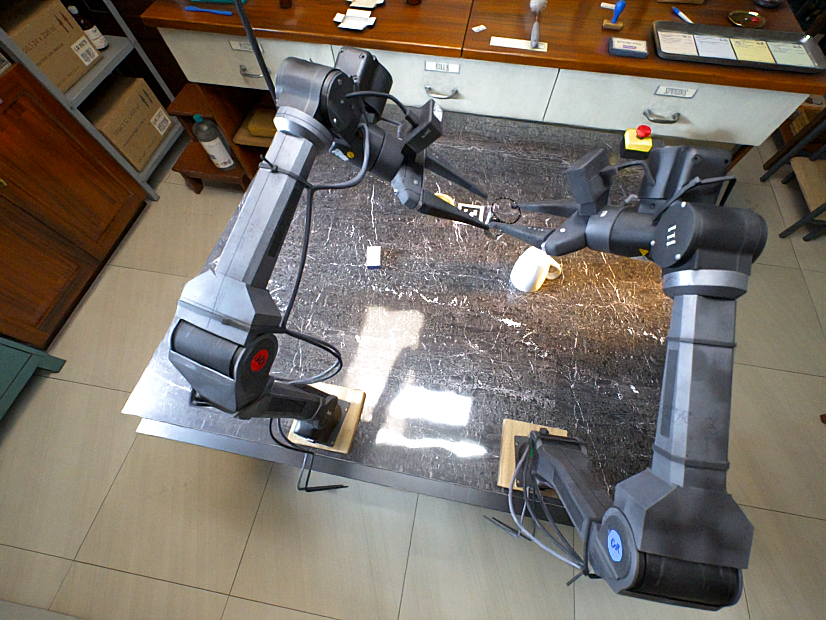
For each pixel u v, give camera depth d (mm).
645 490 279
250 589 1211
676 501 261
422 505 1326
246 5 1156
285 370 779
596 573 348
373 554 1257
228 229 952
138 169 1877
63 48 1486
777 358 1590
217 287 321
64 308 1576
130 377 1538
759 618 1182
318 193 1011
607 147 1102
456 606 1193
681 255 277
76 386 1520
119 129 1747
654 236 319
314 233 948
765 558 1257
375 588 1214
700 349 271
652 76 1031
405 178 435
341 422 710
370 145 410
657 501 262
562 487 463
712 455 262
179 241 1865
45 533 1281
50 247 1490
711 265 270
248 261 320
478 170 1055
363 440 715
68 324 1649
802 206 1991
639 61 1025
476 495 675
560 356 796
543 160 1075
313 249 924
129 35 1690
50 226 1474
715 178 297
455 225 962
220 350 322
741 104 1075
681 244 279
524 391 761
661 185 334
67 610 1184
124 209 1780
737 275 263
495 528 1294
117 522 1297
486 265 904
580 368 784
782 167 2128
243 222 325
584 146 1103
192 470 1376
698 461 261
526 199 1005
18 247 1379
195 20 1114
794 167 1896
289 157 328
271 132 1571
